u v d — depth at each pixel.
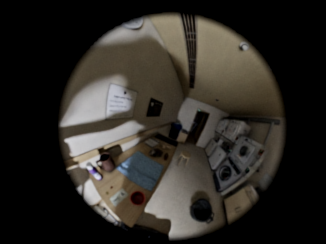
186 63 0.659
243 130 0.942
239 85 0.493
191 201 0.543
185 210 0.367
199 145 2.991
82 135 0.120
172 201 0.534
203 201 0.474
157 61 0.468
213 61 0.405
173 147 1.077
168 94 1.182
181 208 0.407
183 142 2.851
